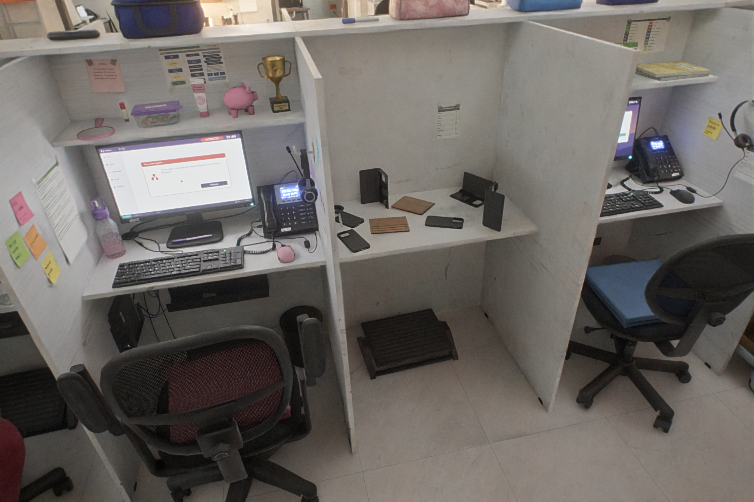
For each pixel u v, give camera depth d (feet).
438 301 8.474
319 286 7.749
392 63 6.162
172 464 4.701
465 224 6.362
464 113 6.732
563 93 5.265
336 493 5.858
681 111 7.139
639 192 6.844
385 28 5.517
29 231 4.450
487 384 7.206
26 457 6.416
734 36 6.164
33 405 6.766
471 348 7.846
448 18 5.800
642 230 8.299
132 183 5.798
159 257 5.770
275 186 6.337
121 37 5.376
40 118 4.978
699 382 7.108
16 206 4.300
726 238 4.656
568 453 6.208
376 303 8.192
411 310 8.448
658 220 7.903
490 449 6.292
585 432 6.460
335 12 29.687
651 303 5.330
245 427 4.410
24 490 5.626
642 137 7.589
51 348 4.535
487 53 6.359
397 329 7.788
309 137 5.426
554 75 5.382
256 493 5.891
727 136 6.465
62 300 4.875
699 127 6.874
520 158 6.432
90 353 5.318
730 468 5.964
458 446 6.345
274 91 6.030
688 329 5.436
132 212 5.957
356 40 5.924
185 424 4.175
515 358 7.533
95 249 5.858
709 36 6.510
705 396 6.892
